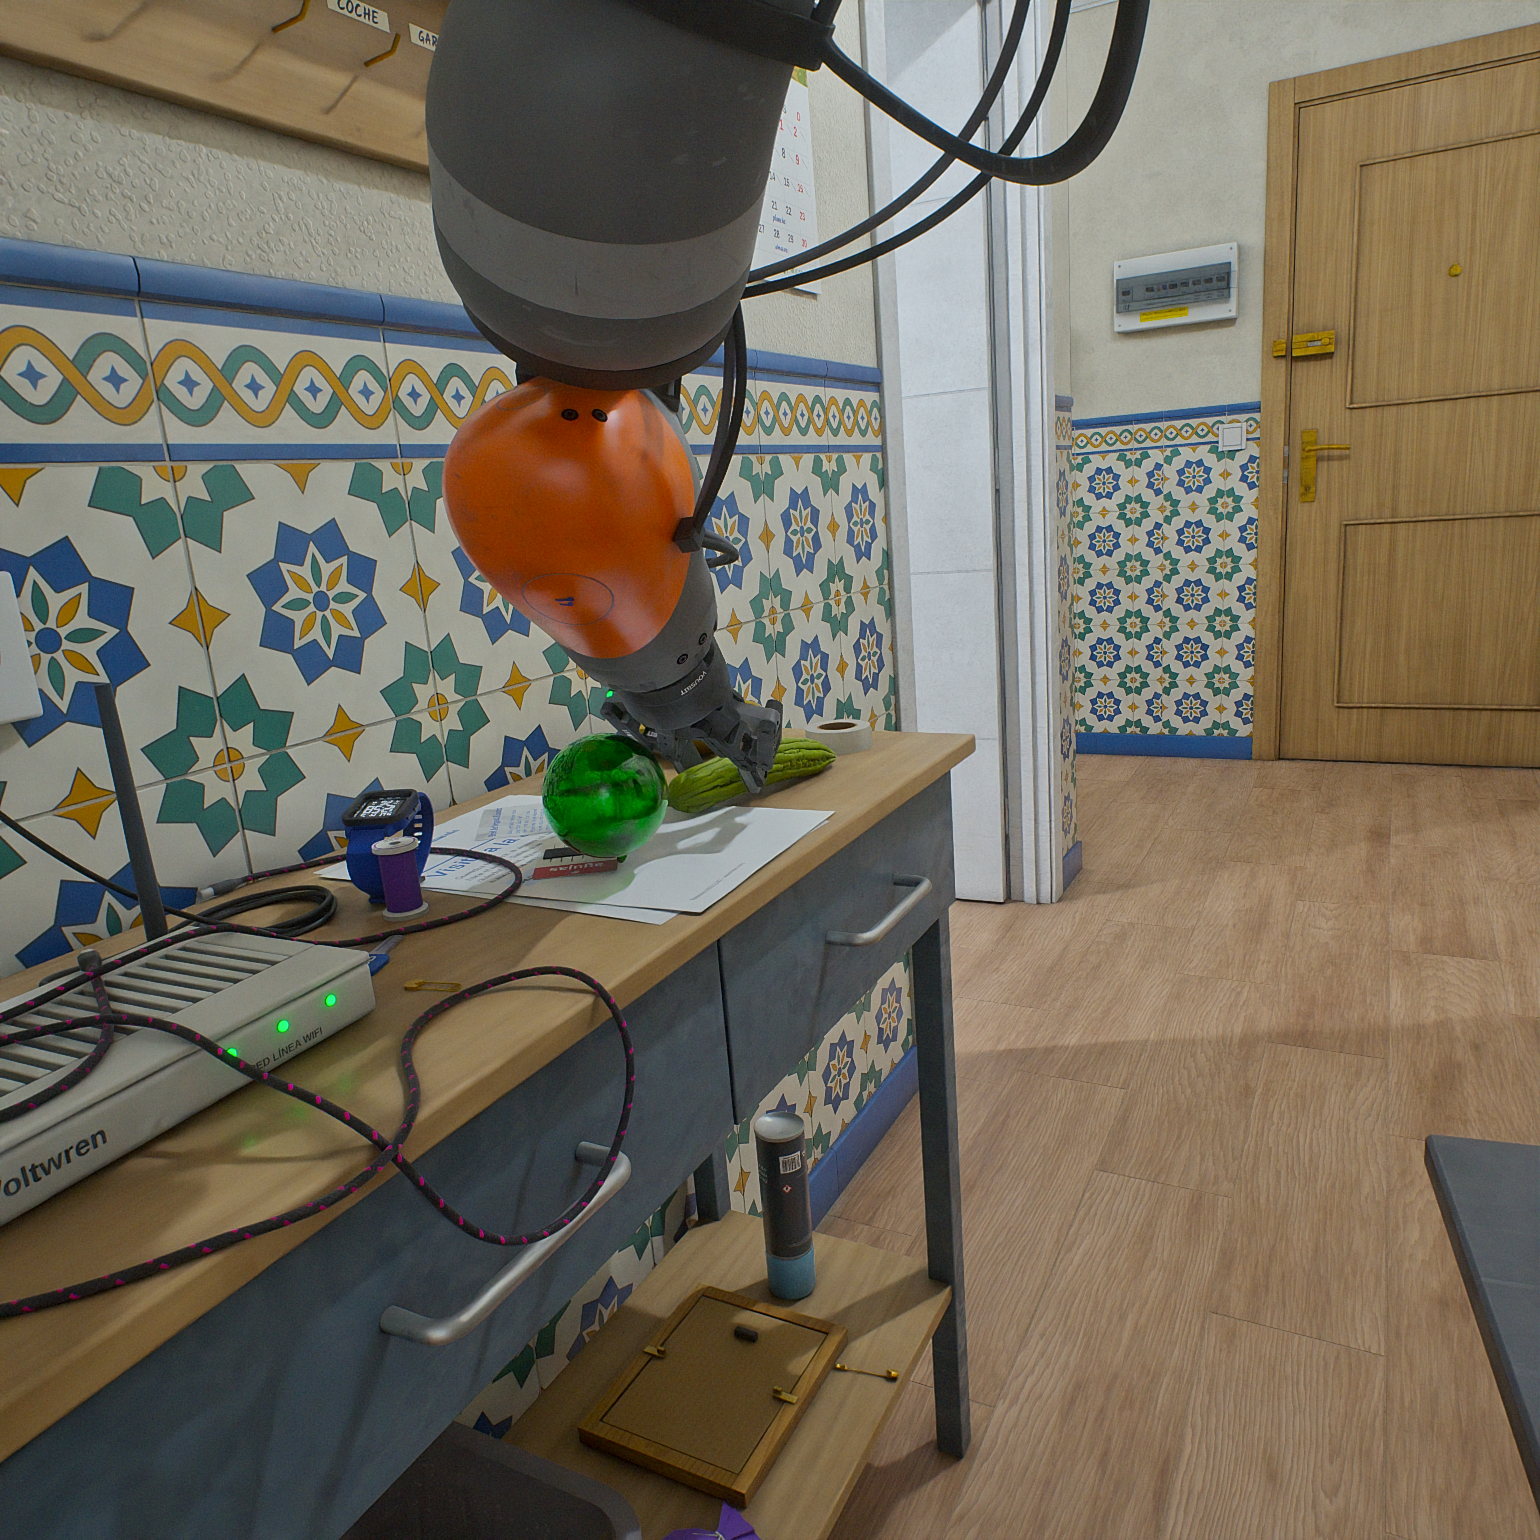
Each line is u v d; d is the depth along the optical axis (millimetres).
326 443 835
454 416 947
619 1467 987
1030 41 2344
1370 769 3741
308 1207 398
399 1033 529
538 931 644
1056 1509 1162
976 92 2376
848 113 1584
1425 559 3589
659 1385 1054
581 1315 1163
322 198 823
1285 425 3680
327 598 842
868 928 880
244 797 788
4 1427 319
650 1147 623
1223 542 3851
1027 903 2811
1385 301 3471
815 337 1527
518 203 412
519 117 392
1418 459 3532
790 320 1462
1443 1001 2152
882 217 561
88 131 675
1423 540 3579
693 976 655
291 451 809
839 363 1584
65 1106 414
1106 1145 1779
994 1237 1585
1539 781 3467
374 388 872
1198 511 3864
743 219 446
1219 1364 1331
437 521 936
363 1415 450
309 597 828
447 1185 485
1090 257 3826
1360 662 3748
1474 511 3497
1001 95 2395
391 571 895
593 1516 766
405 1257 466
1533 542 3447
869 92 402
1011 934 2628
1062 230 2599
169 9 700
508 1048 505
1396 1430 1223
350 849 692
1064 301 2643
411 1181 437
